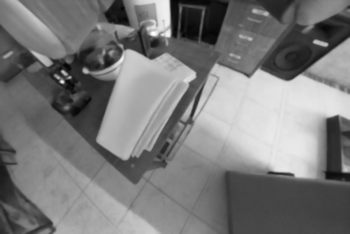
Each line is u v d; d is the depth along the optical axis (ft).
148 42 1.385
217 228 2.613
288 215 1.224
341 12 2.454
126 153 0.797
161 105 0.660
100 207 2.974
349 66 3.681
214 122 3.923
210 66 1.369
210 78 4.833
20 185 3.314
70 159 3.640
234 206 2.444
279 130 3.620
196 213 2.800
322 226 0.890
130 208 2.941
